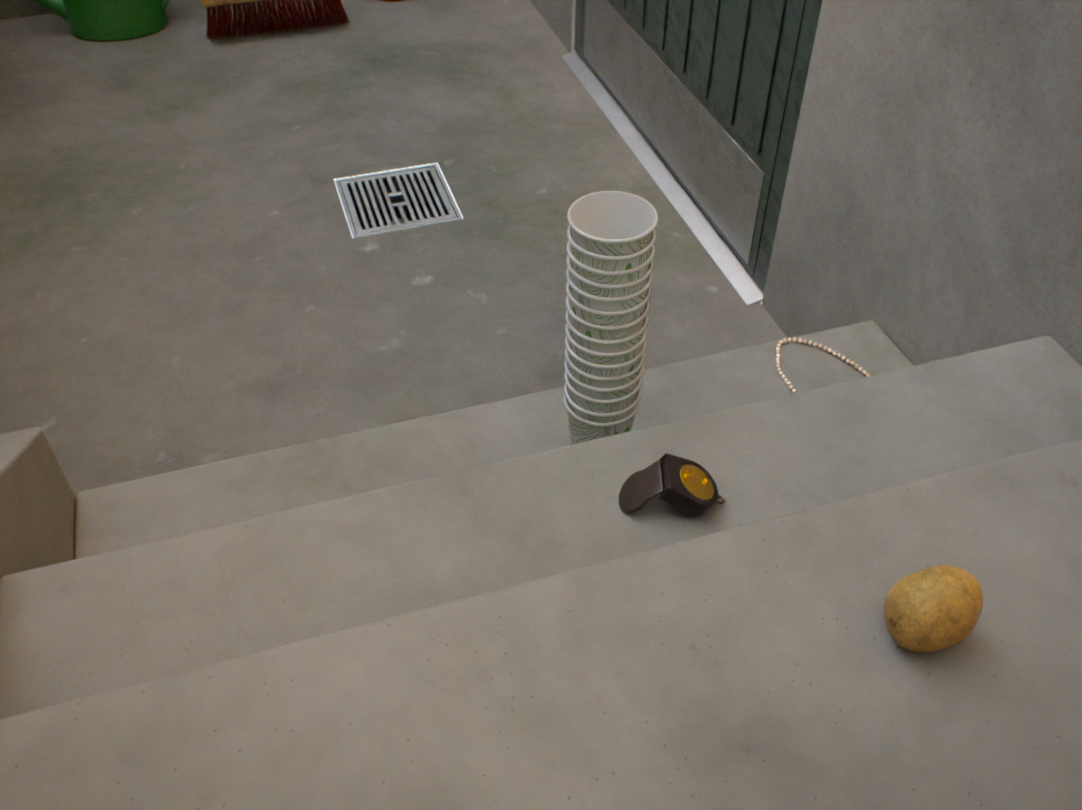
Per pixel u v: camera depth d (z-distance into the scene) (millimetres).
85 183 1869
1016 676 528
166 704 513
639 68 1916
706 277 1670
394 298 1625
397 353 1528
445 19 2403
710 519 834
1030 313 1037
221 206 1816
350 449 1136
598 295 903
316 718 508
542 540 817
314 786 483
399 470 1114
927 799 480
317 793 480
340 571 794
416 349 1535
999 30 995
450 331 1566
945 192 1125
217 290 1638
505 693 519
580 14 2173
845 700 517
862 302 1335
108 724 505
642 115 1951
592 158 1944
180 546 811
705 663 532
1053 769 491
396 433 1155
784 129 1448
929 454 889
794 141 1415
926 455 888
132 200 1829
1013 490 621
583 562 802
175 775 486
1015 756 495
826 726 506
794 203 1452
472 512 838
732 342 1551
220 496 1085
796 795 481
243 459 1124
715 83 1618
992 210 1059
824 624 550
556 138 1998
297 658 533
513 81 2174
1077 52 909
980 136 1053
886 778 487
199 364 1508
